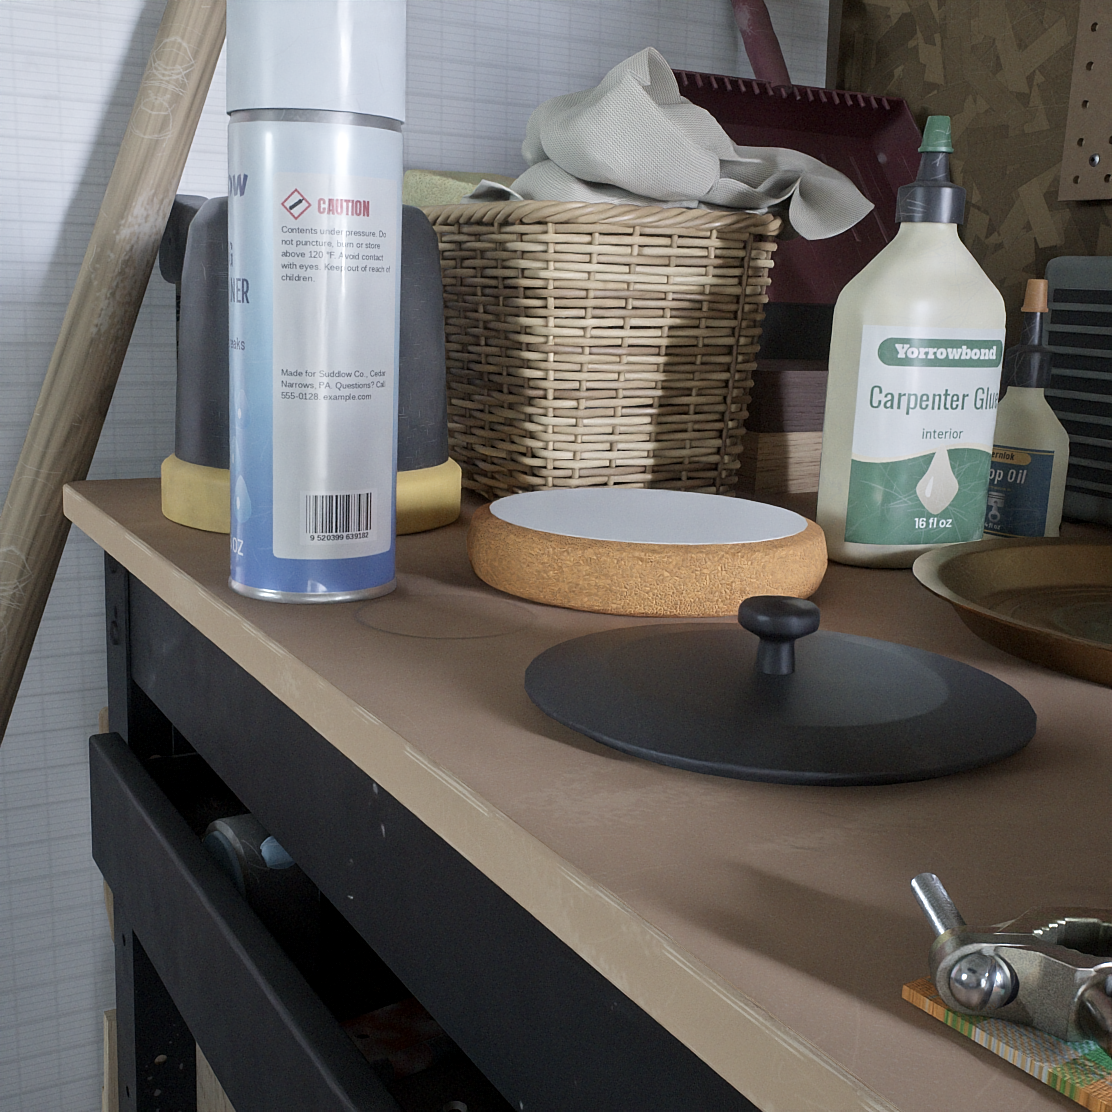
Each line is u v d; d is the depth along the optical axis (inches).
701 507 23.24
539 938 14.04
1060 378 29.51
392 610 20.13
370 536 20.55
